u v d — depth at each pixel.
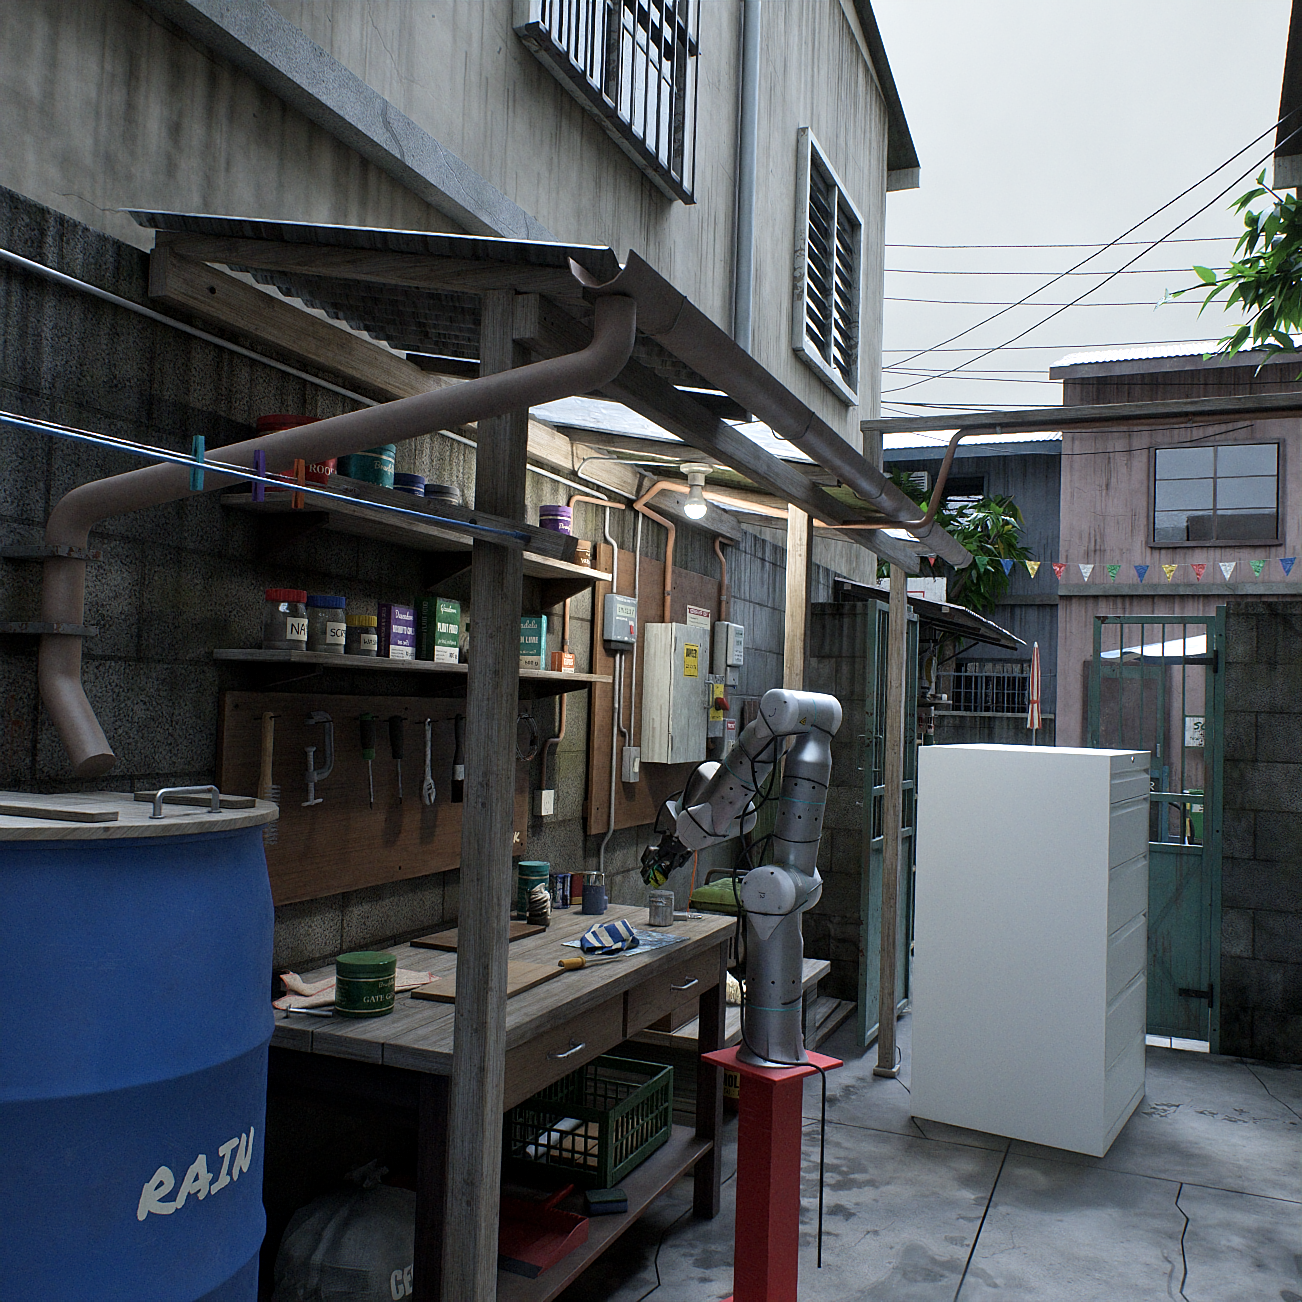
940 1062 4.126
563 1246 2.559
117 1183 1.399
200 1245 1.486
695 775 2.933
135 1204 1.414
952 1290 2.920
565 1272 2.495
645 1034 3.631
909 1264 3.049
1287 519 13.353
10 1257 1.343
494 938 1.805
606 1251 3.067
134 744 2.114
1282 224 5.889
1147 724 13.756
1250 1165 3.809
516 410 1.737
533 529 1.745
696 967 3.106
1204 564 13.429
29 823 1.393
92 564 2.024
